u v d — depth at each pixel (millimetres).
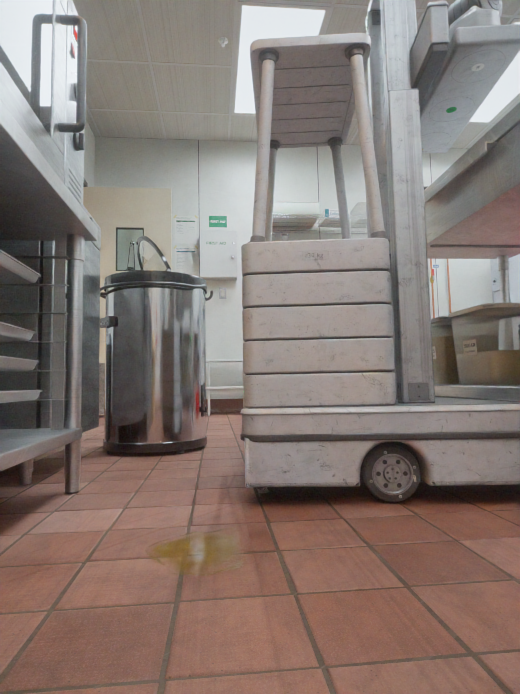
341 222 1563
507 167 1070
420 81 1228
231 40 3281
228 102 4005
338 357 1058
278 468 1028
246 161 4640
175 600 600
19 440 965
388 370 1056
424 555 730
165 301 1852
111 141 4523
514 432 1006
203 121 4289
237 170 4622
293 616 550
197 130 4439
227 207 4579
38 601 602
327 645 489
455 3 1182
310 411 1033
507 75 3713
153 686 428
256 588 629
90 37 3225
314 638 505
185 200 4544
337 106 1398
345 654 472
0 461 770
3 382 1307
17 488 1276
